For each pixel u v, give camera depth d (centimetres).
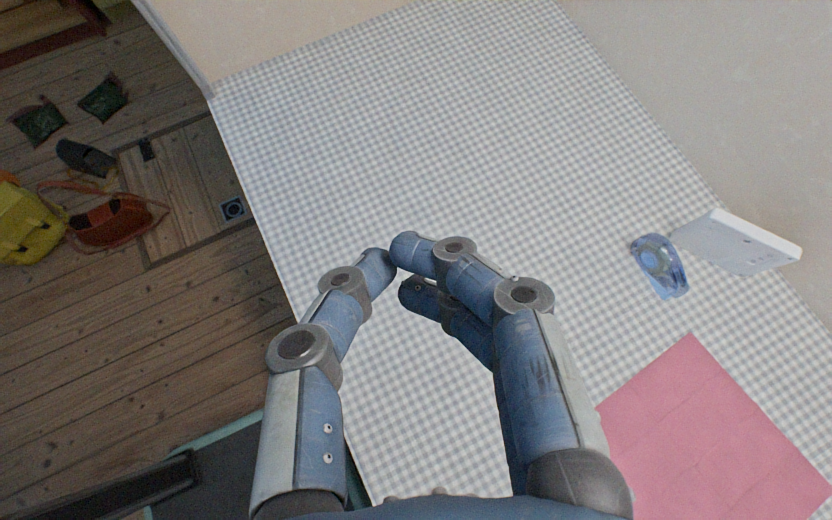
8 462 127.9
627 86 71.0
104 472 126.4
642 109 69.5
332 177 66.7
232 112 71.1
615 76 71.7
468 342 13.4
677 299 59.3
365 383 56.6
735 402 54.7
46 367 136.8
